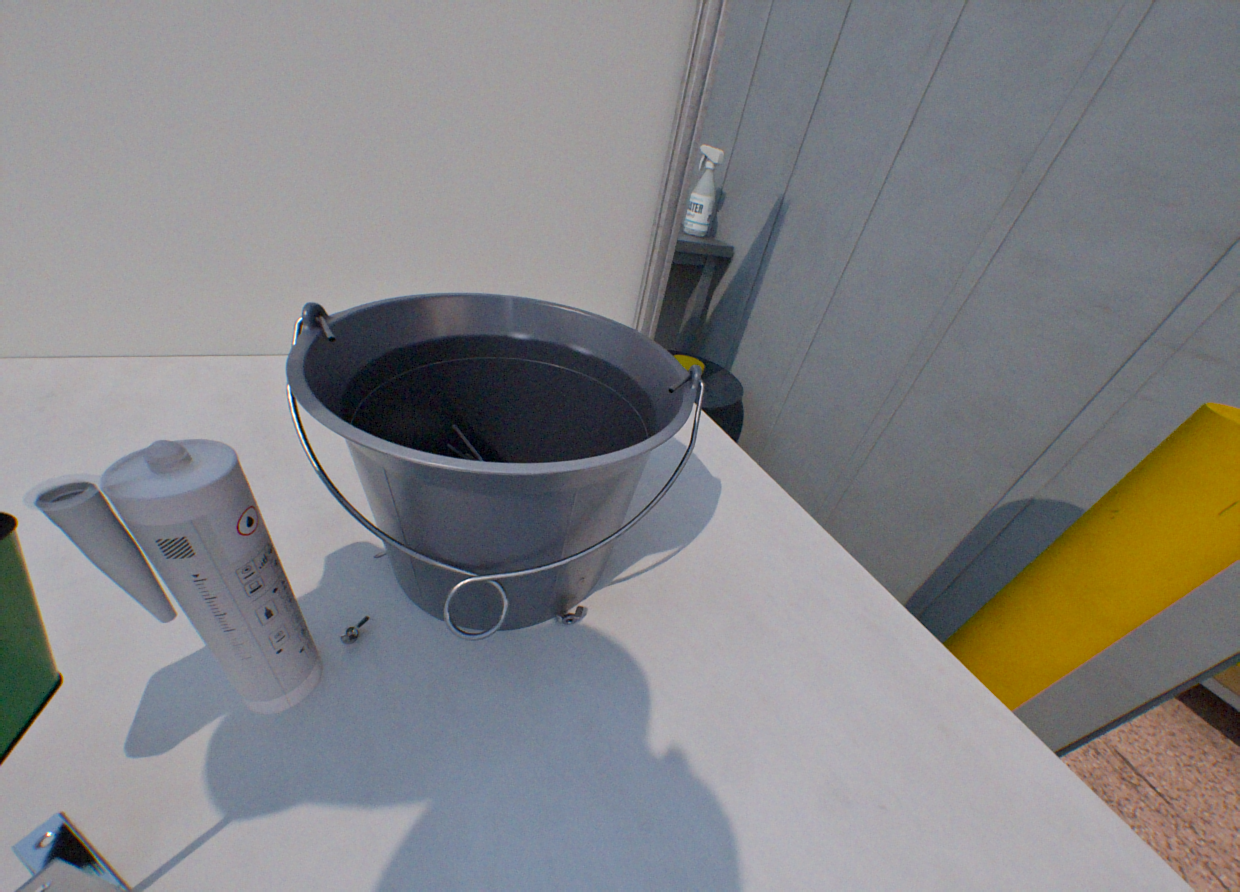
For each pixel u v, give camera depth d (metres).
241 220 0.605
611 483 0.328
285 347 0.716
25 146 0.494
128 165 0.533
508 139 0.679
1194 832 1.069
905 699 0.428
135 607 0.364
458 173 0.677
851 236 1.053
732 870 0.299
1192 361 0.617
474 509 0.292
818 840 0.322
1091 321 0.704
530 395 0.533
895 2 0.920
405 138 0.627
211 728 0.309
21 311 0.567
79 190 0.529
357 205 0.648
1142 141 0.639
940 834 0.340
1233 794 1.167
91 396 0.557
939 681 0.452
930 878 0.317
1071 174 0.708
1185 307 0.614
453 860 0.278
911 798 0.357
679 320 1.758
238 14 0.502
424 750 0.322
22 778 0.271
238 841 0.267
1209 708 1.386
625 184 0.792
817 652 0.453
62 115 0.492
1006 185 0.784
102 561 0.213
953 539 0.921
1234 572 0.603
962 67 0.826
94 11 0.462
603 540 0.349
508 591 0.362
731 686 0.405
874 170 0.994
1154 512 0.468
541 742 0.340
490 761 0.324
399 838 0.281
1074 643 0.546
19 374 0.565
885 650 0.471
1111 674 0.724
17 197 0.512
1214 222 0.589
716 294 1.536
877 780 0.363
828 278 1.121
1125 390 0.673
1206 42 0.581
